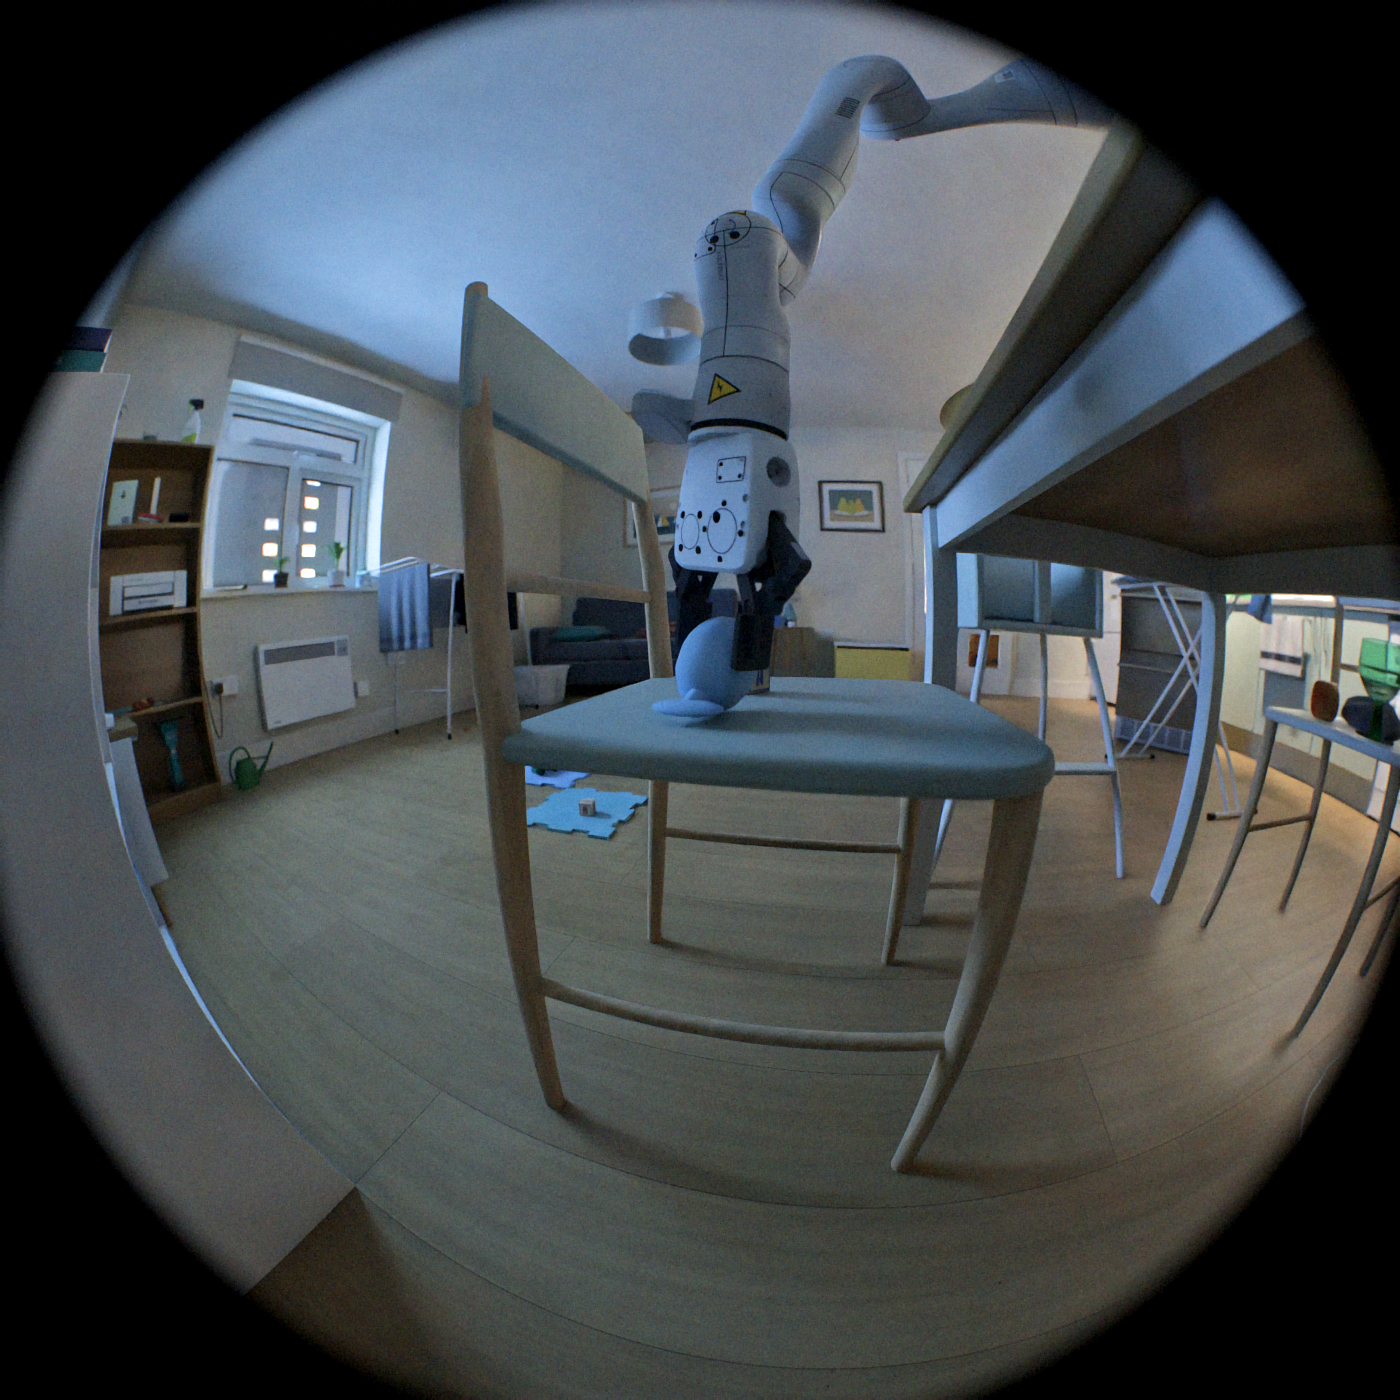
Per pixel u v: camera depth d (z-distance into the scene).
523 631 3.806
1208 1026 0.237
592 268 1.387
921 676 3.604
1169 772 1.225
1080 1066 0.315
